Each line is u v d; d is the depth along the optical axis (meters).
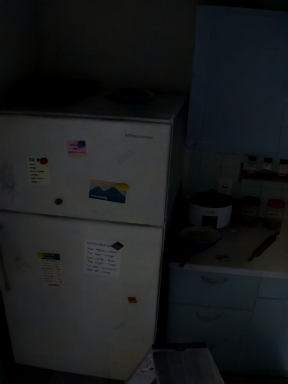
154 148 1.881
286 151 2.256
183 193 2.784
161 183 1.943
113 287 2.213
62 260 2.185
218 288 2.321
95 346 2.409
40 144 1.941
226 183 2.708
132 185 1.966
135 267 2.144
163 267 2.285
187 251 2.354
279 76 2.100
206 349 1.892
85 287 2.237
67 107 2.036
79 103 2.119
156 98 2.282
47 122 1.893
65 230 2.109
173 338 2.510
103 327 2.338
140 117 1.906
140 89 2.143
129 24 2.389
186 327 2.462
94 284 2.221
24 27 2.294
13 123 1.915
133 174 1.943
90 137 1.897
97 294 2.246
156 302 2.224
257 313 2.359
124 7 2.349
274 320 2.375
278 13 1.968
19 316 2.392
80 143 1.889
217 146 2.296
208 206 2.500
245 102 2.187
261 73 2.114
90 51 2.483
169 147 1.880
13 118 1.905
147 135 1.861
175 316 2.437
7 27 2.113
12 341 2.491
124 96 2.086
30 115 1.904
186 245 2.411
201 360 1.825
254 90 2.155
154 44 2.421
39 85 2.287
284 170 2.572
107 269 2.170
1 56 2.123
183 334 2.487
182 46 2.406
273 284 2.267
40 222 2.110
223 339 2.473
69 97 2.050
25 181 2.028
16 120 1.907
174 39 2.395
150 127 1.844
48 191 2.034
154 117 1.858
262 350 2.479
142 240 2.076
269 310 2.350
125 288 2.206
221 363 2.551
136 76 2.514
